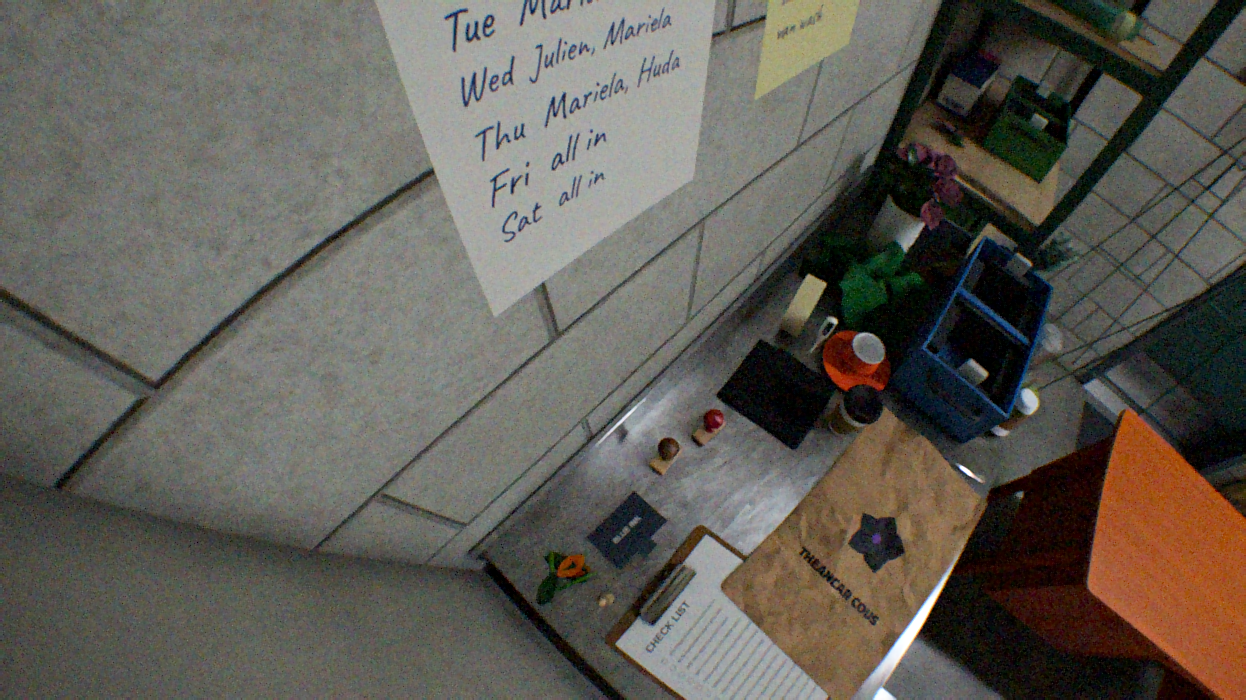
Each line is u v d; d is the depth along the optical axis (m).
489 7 0.148
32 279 0.074
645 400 0.654
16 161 0.059
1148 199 1.002
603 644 0.538
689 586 0.575
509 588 0.675
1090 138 1.061
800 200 0.674
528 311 0.318
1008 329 0.658
